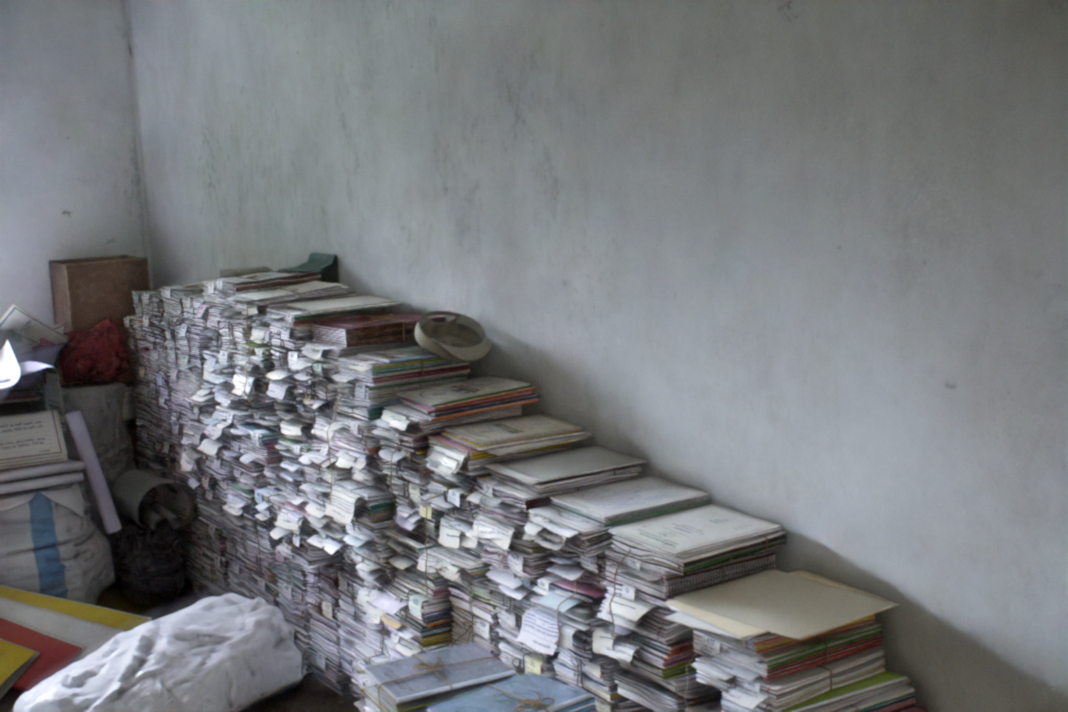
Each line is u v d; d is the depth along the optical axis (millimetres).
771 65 2909
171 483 5359
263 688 4303
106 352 5809
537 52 3637
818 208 2844
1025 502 2496
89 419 5631
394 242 4450
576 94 3512
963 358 2575
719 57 3043
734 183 3050
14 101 6190
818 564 2969
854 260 2777
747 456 3122
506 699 3141
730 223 3077
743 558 2975
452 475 3545
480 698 3157
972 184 2511
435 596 3718
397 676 3331
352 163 4639
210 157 5754
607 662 3116
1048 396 2428
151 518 5327
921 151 2601
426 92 4159
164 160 6248
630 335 3440
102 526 5681
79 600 5234
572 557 3198
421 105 4194
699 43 3093
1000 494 2540
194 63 5782
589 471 3340
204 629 4299
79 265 5990
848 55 2725
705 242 3157
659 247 3301
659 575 2883
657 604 2899
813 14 2791
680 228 3226
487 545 3451
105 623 4902
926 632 2732
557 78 3574
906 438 2716
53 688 3940
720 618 2711
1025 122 2401
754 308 3044
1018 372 2475
